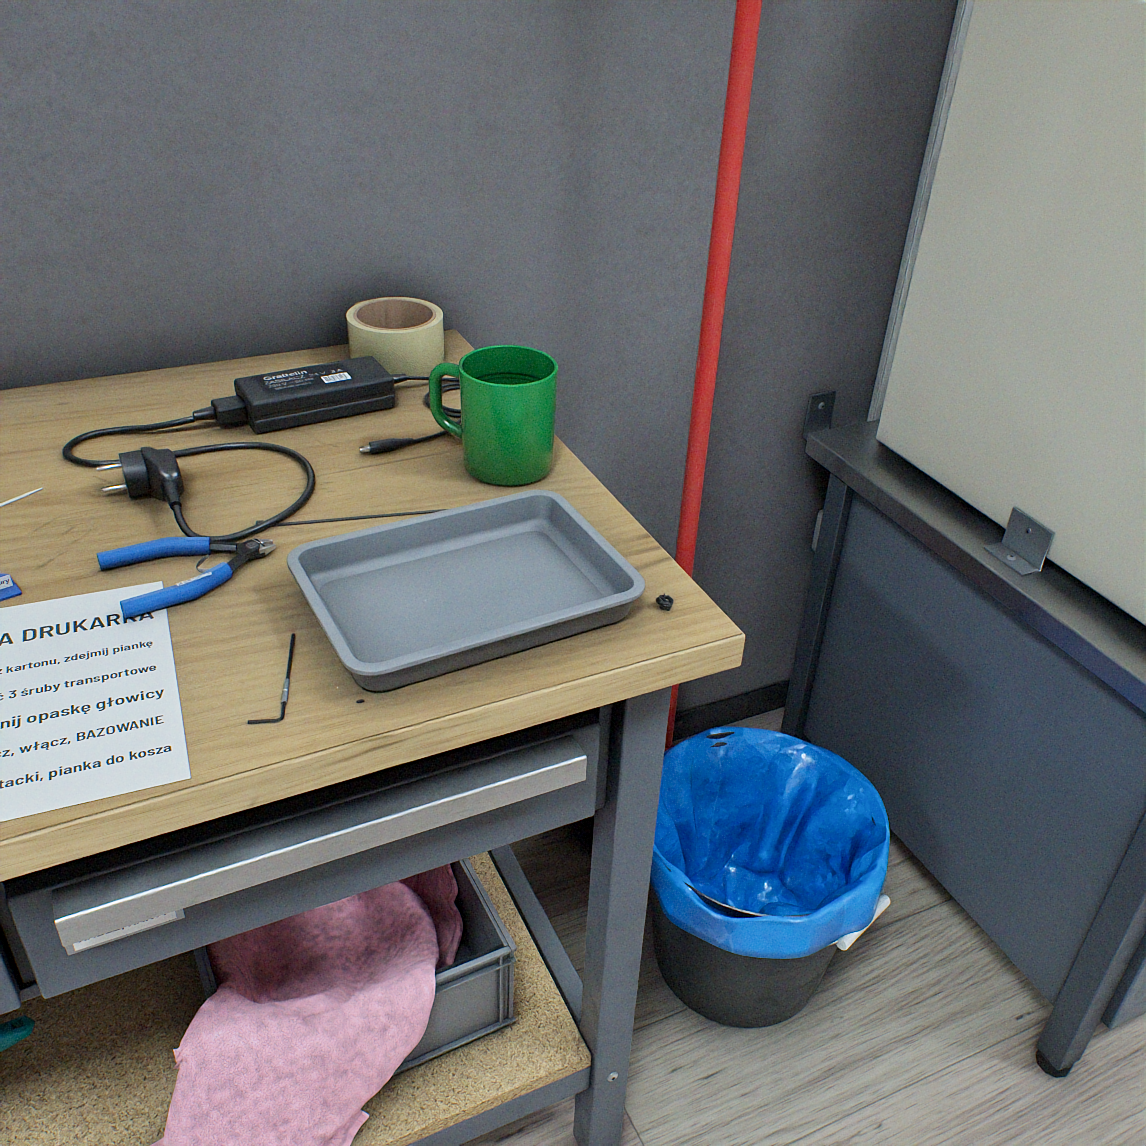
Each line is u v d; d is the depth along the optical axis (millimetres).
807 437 1532
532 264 1219
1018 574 1217
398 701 707
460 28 1056
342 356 1139
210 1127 934
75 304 1040
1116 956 1191
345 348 1155
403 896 1176
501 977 1061
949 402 1296
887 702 1475
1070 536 1177
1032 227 1136
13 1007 723
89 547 836
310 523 875
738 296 1364
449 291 1194
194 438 982
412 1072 1078
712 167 1252
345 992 1058
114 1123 1029
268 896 770
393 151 1090
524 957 1188
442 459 969
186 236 1049
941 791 1413
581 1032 1118
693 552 1367
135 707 692
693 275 1319
